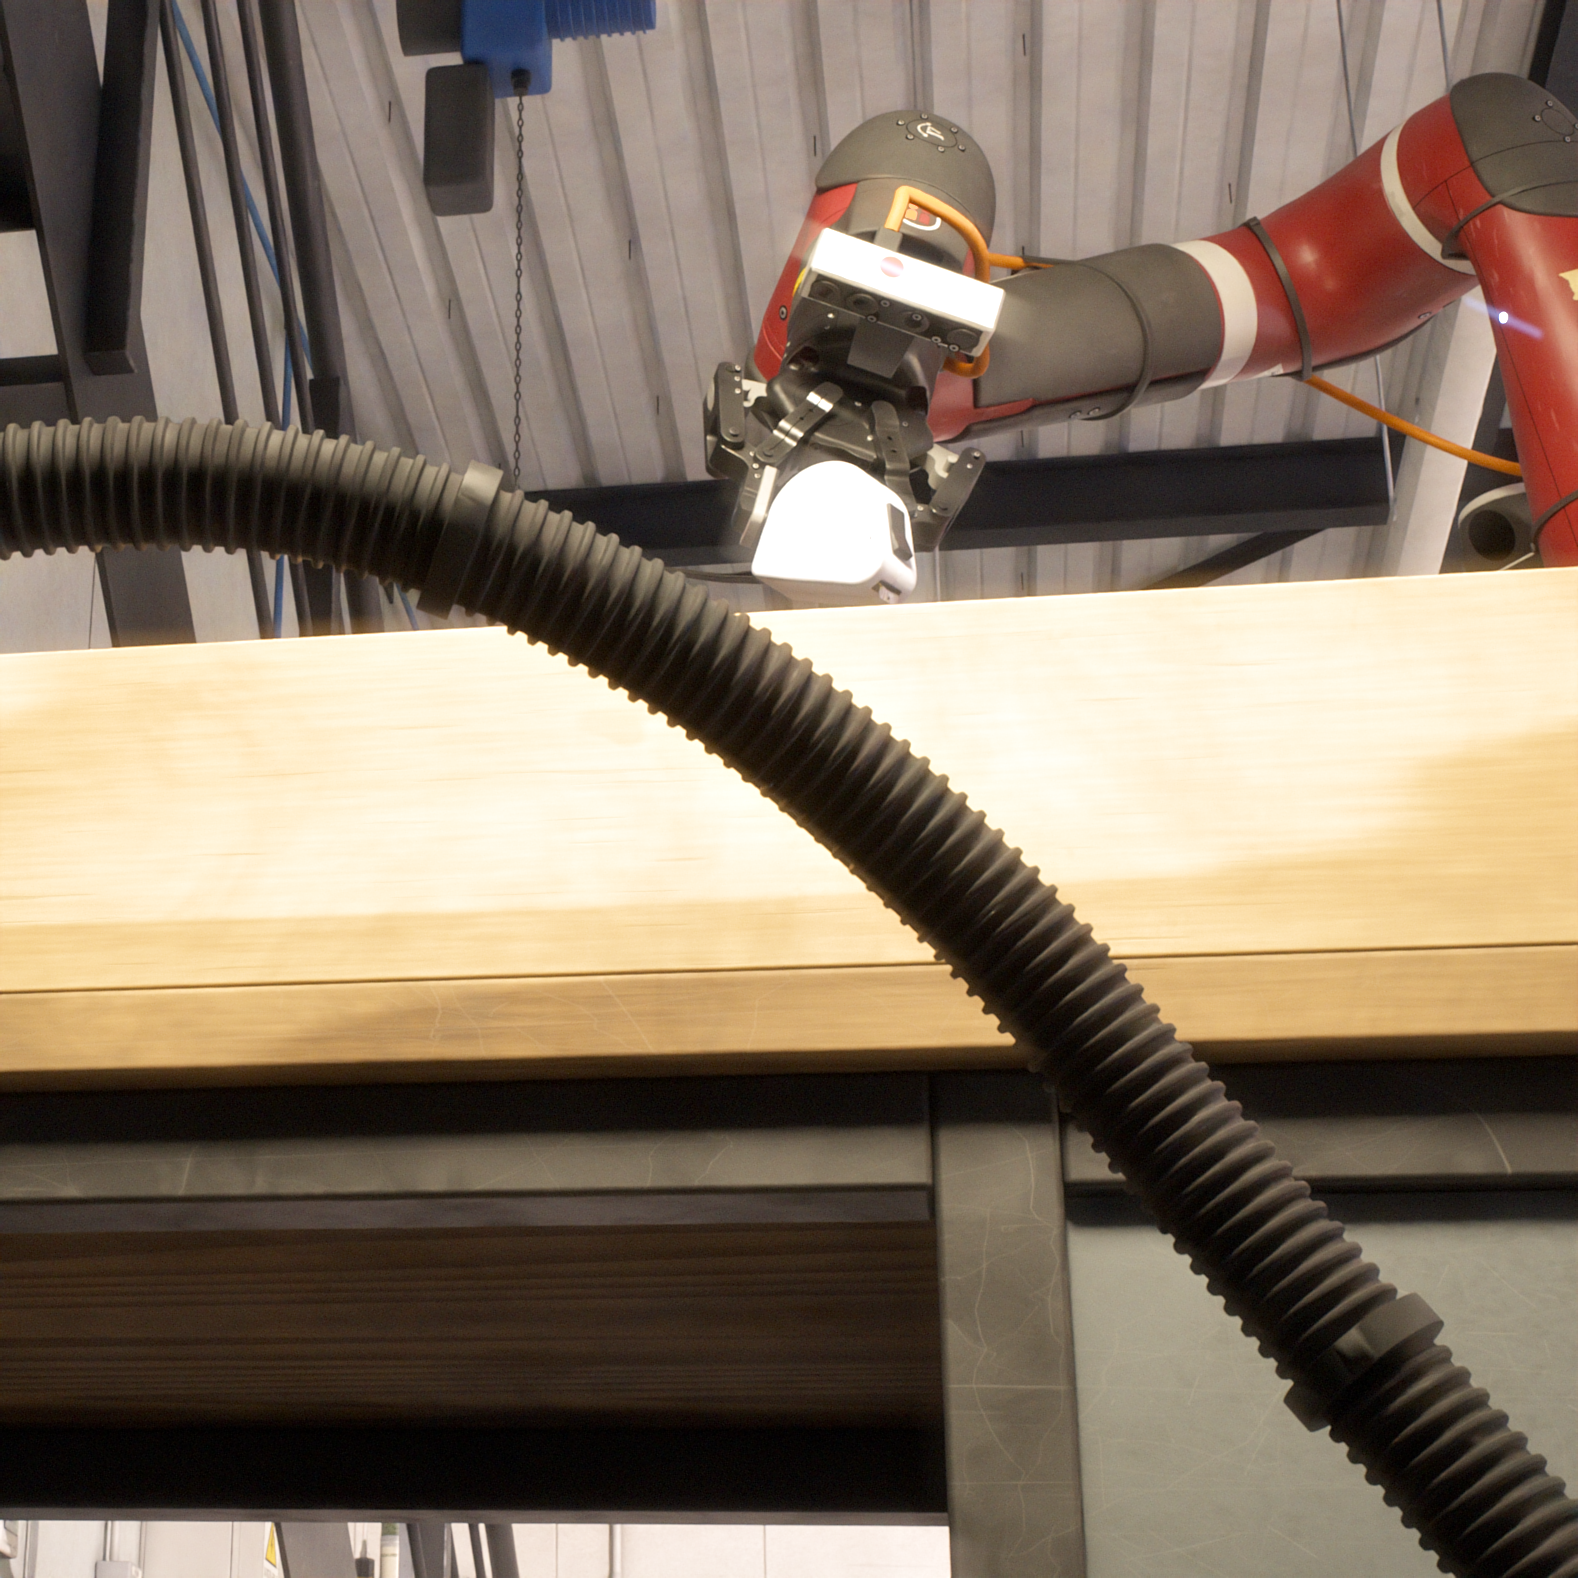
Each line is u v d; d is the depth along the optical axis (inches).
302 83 145.74
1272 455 364.19
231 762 44.62
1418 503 196.19
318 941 43.30
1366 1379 26.80
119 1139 43.52
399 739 44.19
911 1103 41.29
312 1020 42.80
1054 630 42.68
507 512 29.02
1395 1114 39.89
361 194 325.19
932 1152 41.10
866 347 60.74
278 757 44.49
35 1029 43.64
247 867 43.96
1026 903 28.72
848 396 61.72
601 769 43.35
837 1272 50.97
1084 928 28.76
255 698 44.93
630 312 345.33
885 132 66.13
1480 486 357.28
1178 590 42.52
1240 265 75.21
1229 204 322.26
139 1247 51.55
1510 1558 25.91
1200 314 74.09
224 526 29.24
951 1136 41.02
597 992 42.06
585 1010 42.01
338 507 29.06
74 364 110.80
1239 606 42.23
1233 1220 27.54
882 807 28.86
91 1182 43.37
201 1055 42.96
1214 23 292.90
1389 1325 26.78
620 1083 42.27
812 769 29.01
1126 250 75.02
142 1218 43.86
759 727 28.99
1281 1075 40.39
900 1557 304.44
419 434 369.82
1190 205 319.93
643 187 321.48
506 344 350.71
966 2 291.98
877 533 57.15
